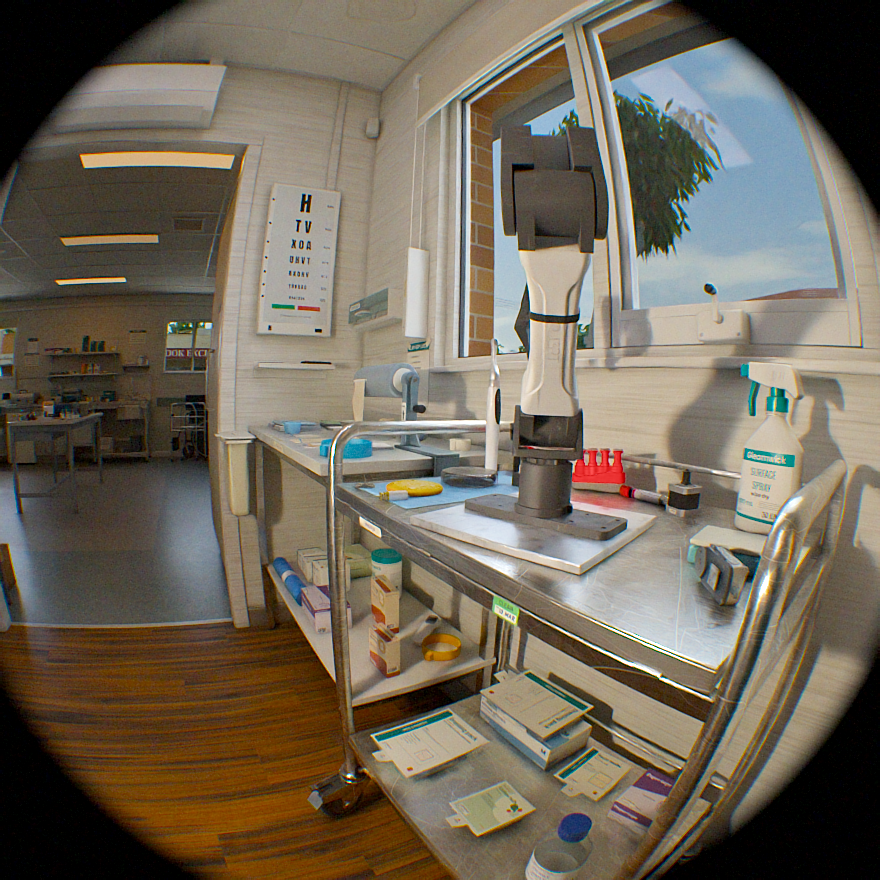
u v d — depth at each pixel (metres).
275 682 1.362
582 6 0.635
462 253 1.381
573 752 0.718
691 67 0.572
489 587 0.393
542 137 0.359
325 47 1.387
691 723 0.624
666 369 0.734
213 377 2.245
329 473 0.751
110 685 1.079
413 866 0.632
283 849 0.634
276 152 1.601
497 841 0.500
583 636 0.295
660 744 0.675
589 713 0.858
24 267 3.325
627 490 0.672
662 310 0.773
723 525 0.491
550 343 0.421
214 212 3.241
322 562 1.555
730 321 0.614
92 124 1.063
